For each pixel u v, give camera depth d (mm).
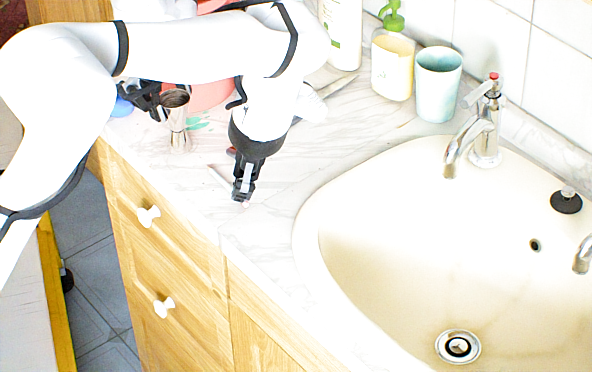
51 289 2221
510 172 1502
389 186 1529
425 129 1597
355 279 1541
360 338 1280
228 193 1496
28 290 1608
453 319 1498
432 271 1563
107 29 1002
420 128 1599
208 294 1663
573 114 1466
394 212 1557
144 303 1959
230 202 1482
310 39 1128
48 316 1572
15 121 1935
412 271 1564
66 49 927
